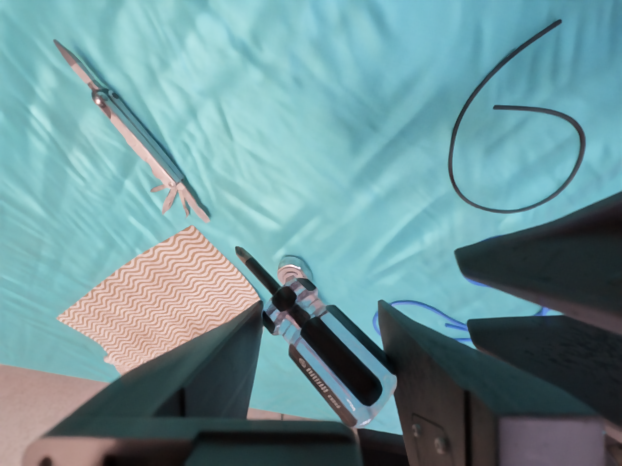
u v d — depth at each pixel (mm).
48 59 238
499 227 307
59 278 397
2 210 333
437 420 69
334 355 101
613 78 222
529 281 69
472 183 279
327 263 351
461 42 214
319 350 103
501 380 60
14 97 257
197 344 80
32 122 270
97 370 544
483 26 208
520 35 210
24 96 256
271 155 275
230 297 397
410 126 252
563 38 209
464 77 228
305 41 220
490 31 210
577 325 94
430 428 73
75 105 258
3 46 234
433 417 71
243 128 261
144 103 254
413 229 315
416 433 79
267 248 343
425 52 219
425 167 273
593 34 207
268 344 460
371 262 346
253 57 228
